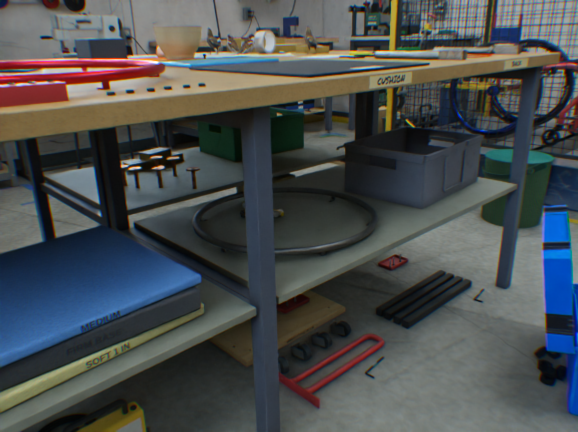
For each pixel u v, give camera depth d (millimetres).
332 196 1652
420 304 1781
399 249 2296
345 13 5286
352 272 2085
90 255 1054
